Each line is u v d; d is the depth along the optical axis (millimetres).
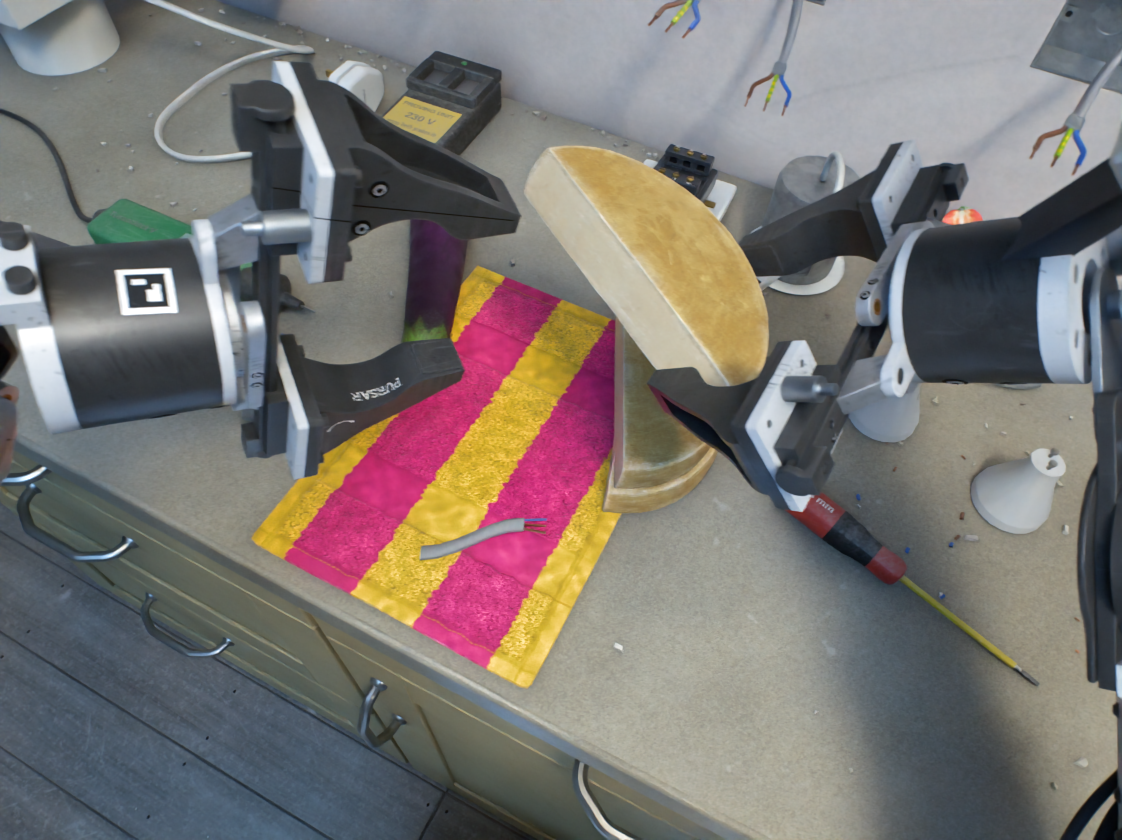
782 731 423
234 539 471
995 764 418
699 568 474
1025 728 429
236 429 515
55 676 1302
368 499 485
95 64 737
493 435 517
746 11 579
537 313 579
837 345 580
